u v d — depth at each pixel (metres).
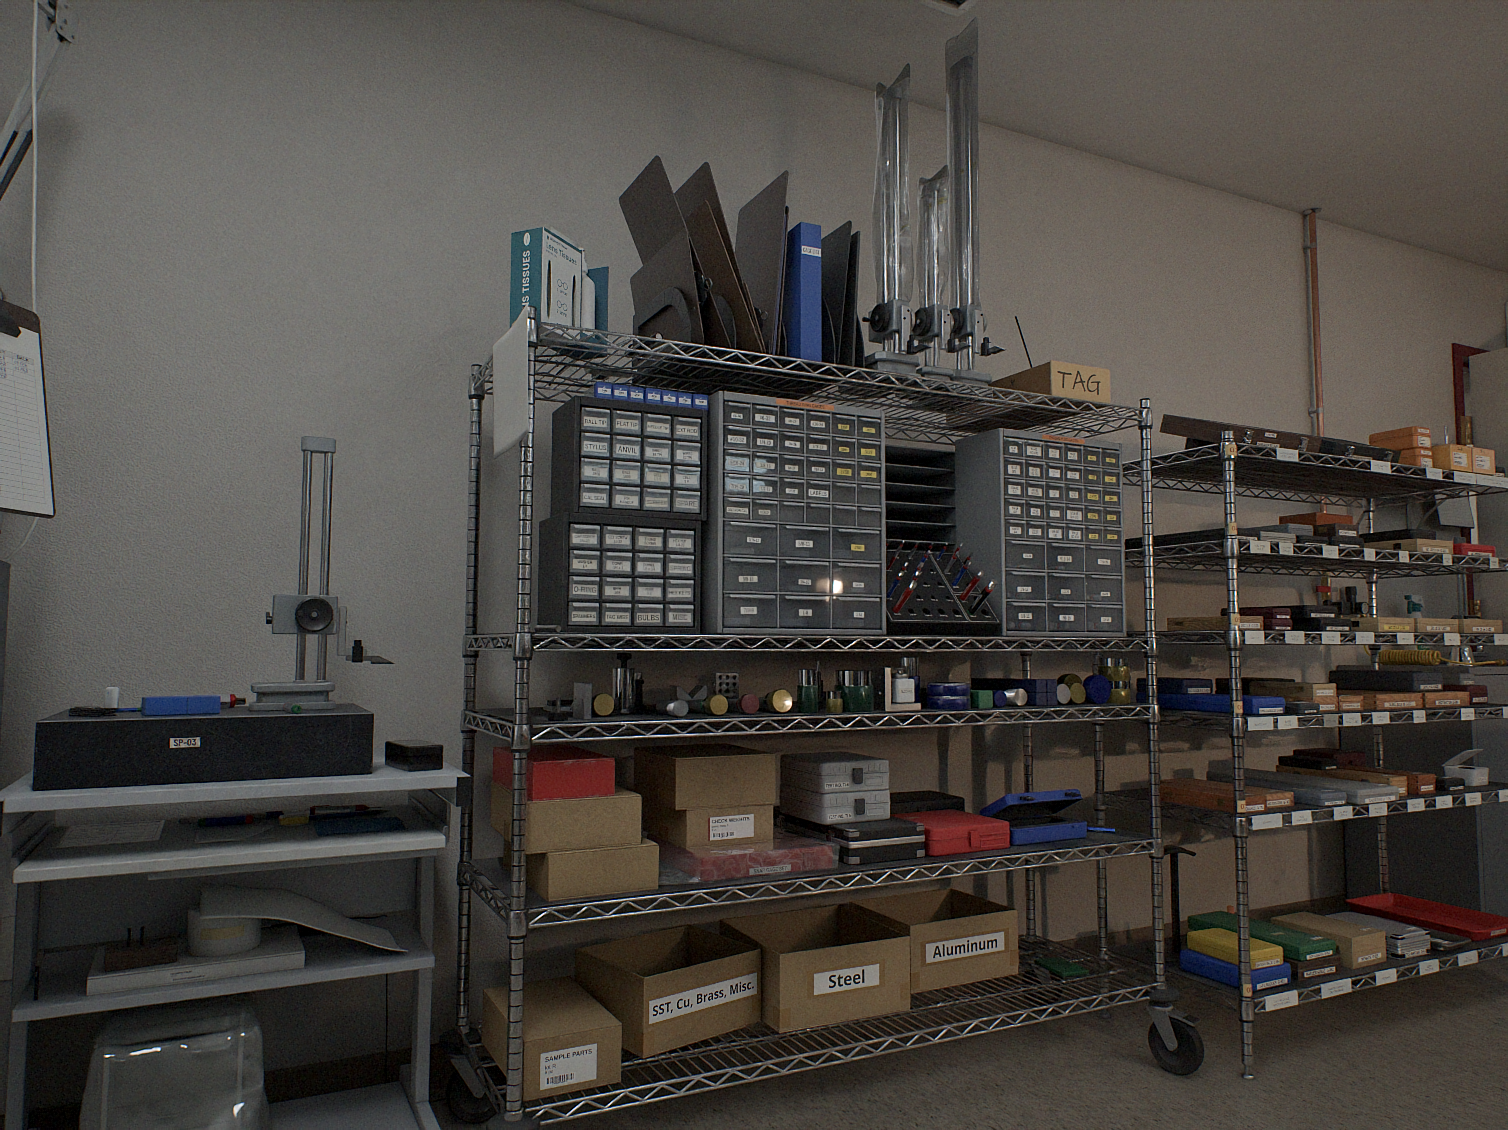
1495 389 4.063
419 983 1.964
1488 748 3.316
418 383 2.330
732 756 2.064
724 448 2.000
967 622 2.246
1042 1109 2.170
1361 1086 2.288
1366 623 2.677
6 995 1.923
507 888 1.890
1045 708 2.284
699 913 2.549
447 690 2.315
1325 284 3.816
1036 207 3.201
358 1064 2.180
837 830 2.135
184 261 2.135
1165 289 3.434
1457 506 4.016
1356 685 2.986
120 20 2.111
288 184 2.235
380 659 1.859
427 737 2.289
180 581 2.094
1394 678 2.895
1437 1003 2.823
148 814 2.043
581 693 1.891
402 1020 2.227
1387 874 3.260
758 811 2.084
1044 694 2.313
